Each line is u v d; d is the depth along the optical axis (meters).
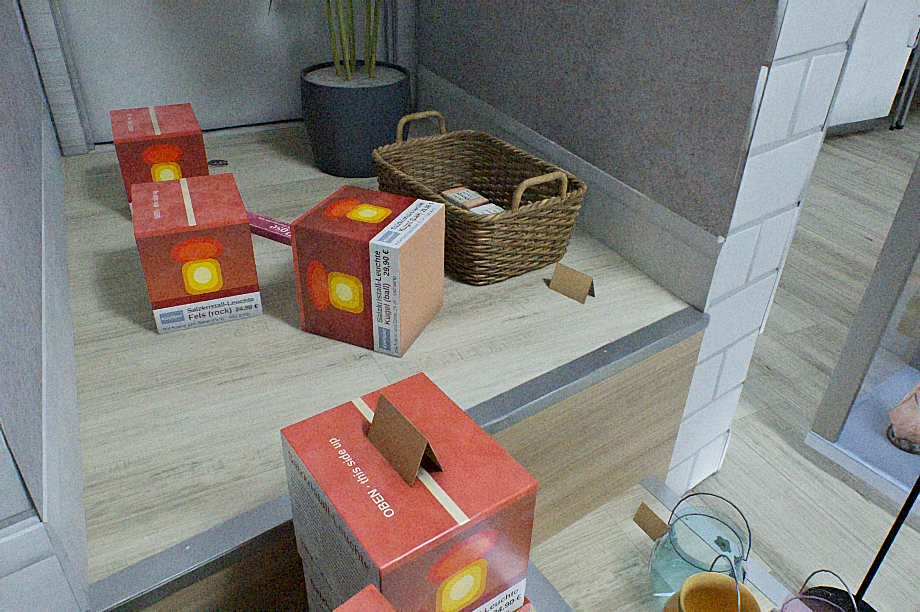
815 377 1.754
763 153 0.995
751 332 1.258
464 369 0.971
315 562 0.655
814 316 1.991
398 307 0.942
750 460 1.506
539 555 1.098
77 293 1.114
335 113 1.438
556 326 1.065
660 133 1.109
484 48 1.547
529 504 0.580
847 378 1.376
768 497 1.419
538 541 1.108
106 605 0.655
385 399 0.590
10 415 0.562
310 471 0.577
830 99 1.044
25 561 0.581
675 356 1.096
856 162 3.030
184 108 1.388
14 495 0.559
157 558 0.699
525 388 0.936
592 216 1.309
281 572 0.779
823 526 1.360
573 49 1.262
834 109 3.135
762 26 0.899
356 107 1.429
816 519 1.374
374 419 0.602
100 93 1.614
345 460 0.587
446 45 1.708
